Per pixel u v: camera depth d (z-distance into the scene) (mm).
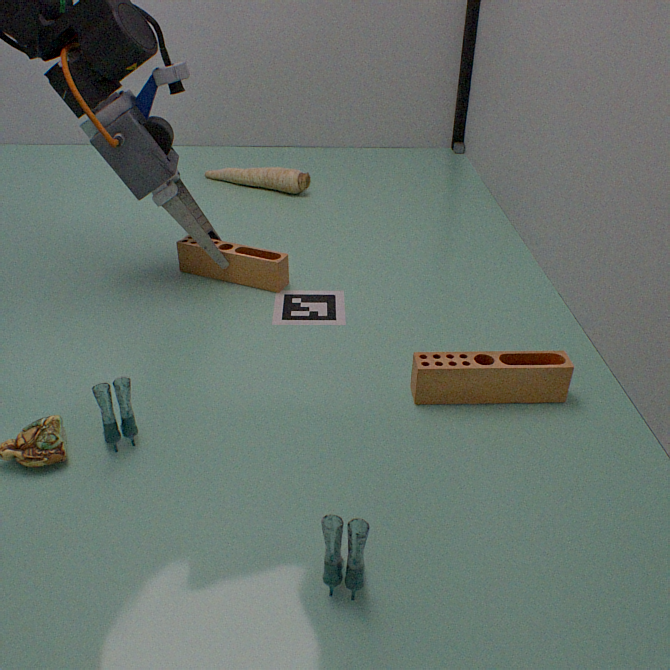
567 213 748
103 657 378
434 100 1254
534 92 862
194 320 708
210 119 1263
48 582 420
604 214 652
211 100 1244
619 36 620
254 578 426
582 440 548
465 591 420
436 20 1180
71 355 646
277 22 1176
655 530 466
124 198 1029
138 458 521
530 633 395
